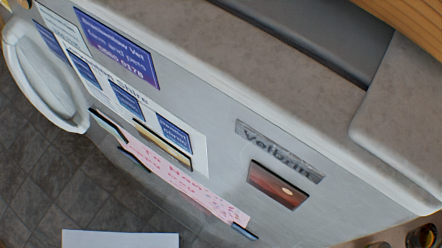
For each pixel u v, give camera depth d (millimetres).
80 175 1908
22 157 1932
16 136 1986
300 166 236
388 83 196
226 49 211
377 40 229
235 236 811
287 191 292
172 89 271
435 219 975
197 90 243
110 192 1877
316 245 406
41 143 1975
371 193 207
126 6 224
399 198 187
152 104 335
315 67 208
